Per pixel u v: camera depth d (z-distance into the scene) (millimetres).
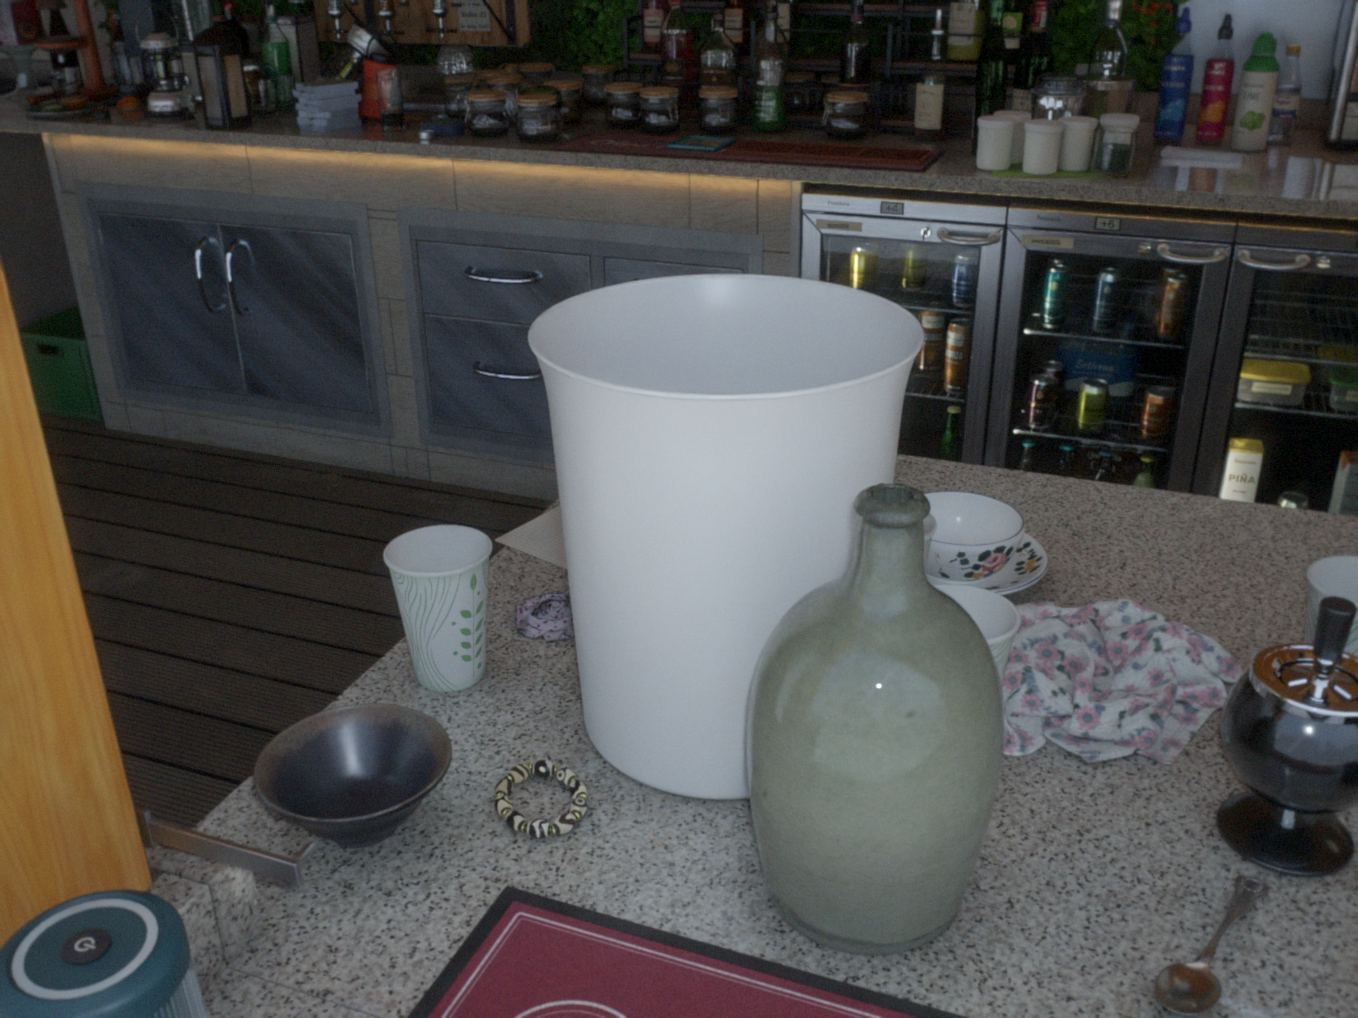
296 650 2810
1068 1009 701
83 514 3444
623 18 3421
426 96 3740
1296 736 751
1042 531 1220
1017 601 1102
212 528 3357
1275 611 1081
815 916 733
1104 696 951
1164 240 2629
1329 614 749
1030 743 916
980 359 2873
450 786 884
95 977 527
